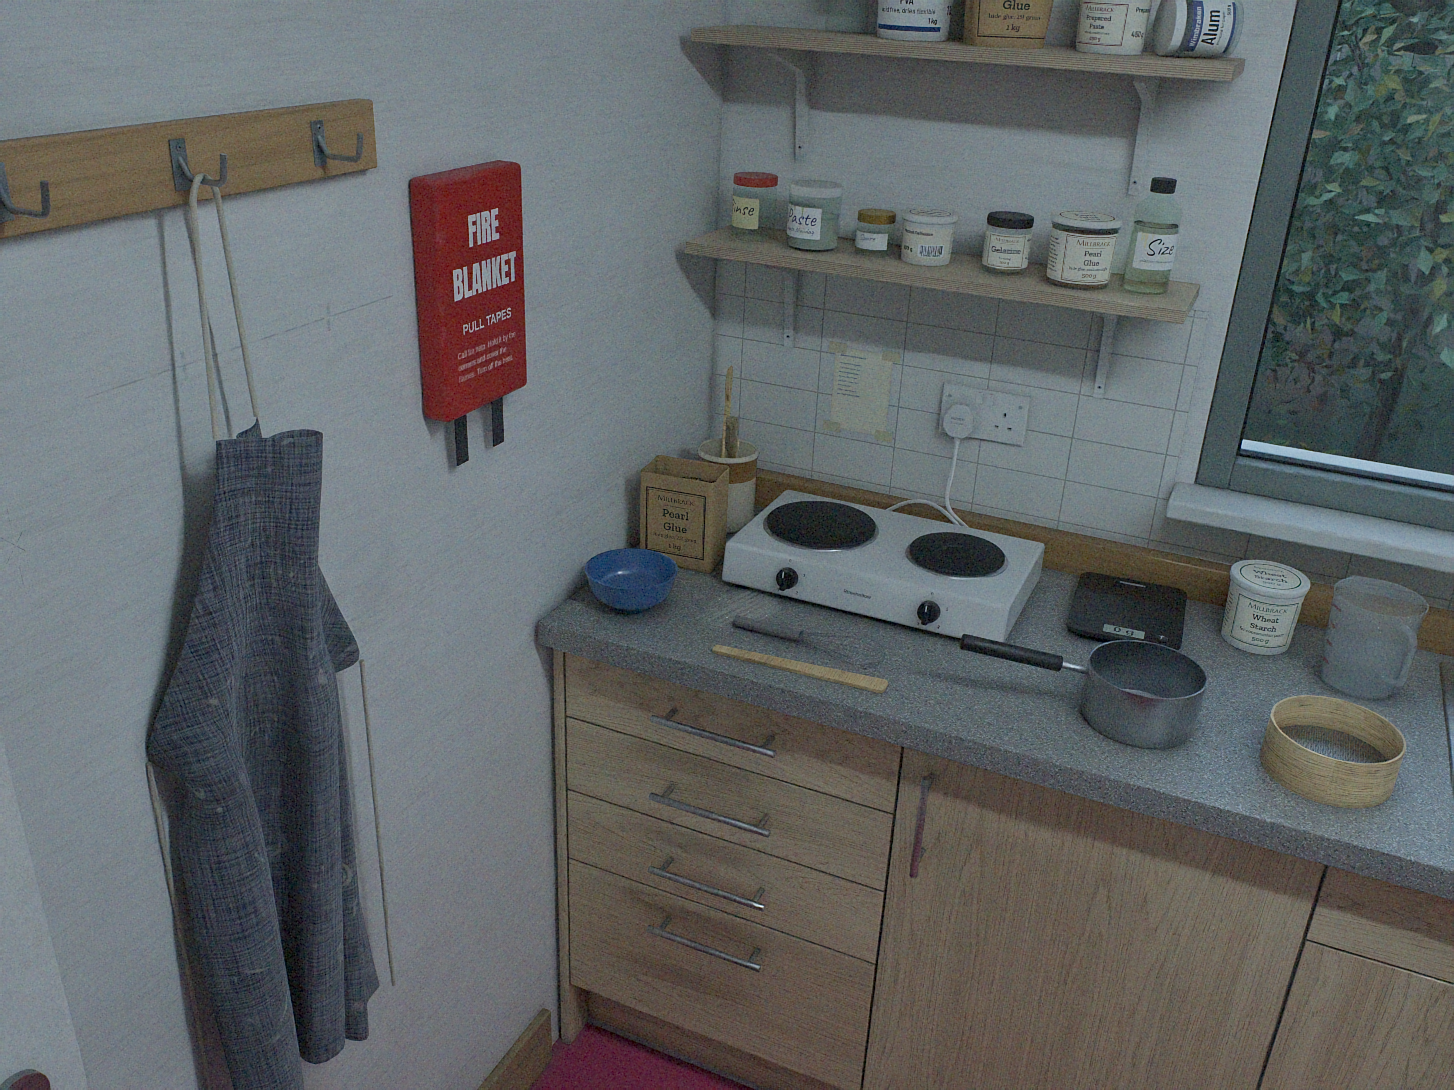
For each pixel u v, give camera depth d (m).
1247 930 1.647
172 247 1.157
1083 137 1.910
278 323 1.300
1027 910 1.781
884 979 1.942
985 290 1.869
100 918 1.252
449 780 1.797
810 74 2.039
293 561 1.272
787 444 2.313
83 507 1.129
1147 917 1.703
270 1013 1.394
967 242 2.043
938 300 2.093
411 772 1.703
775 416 2.302
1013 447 2.134
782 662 1.819
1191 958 1.698
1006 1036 1.883
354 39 1.311
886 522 2.115
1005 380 2.096
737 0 2.052
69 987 1.234
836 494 2.271
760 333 2.252
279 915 1.460
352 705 1.553
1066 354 2.037
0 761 0.876
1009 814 1.734
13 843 0.901
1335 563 1.983
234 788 1.279
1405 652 1.934
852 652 1.865
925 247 1.940
